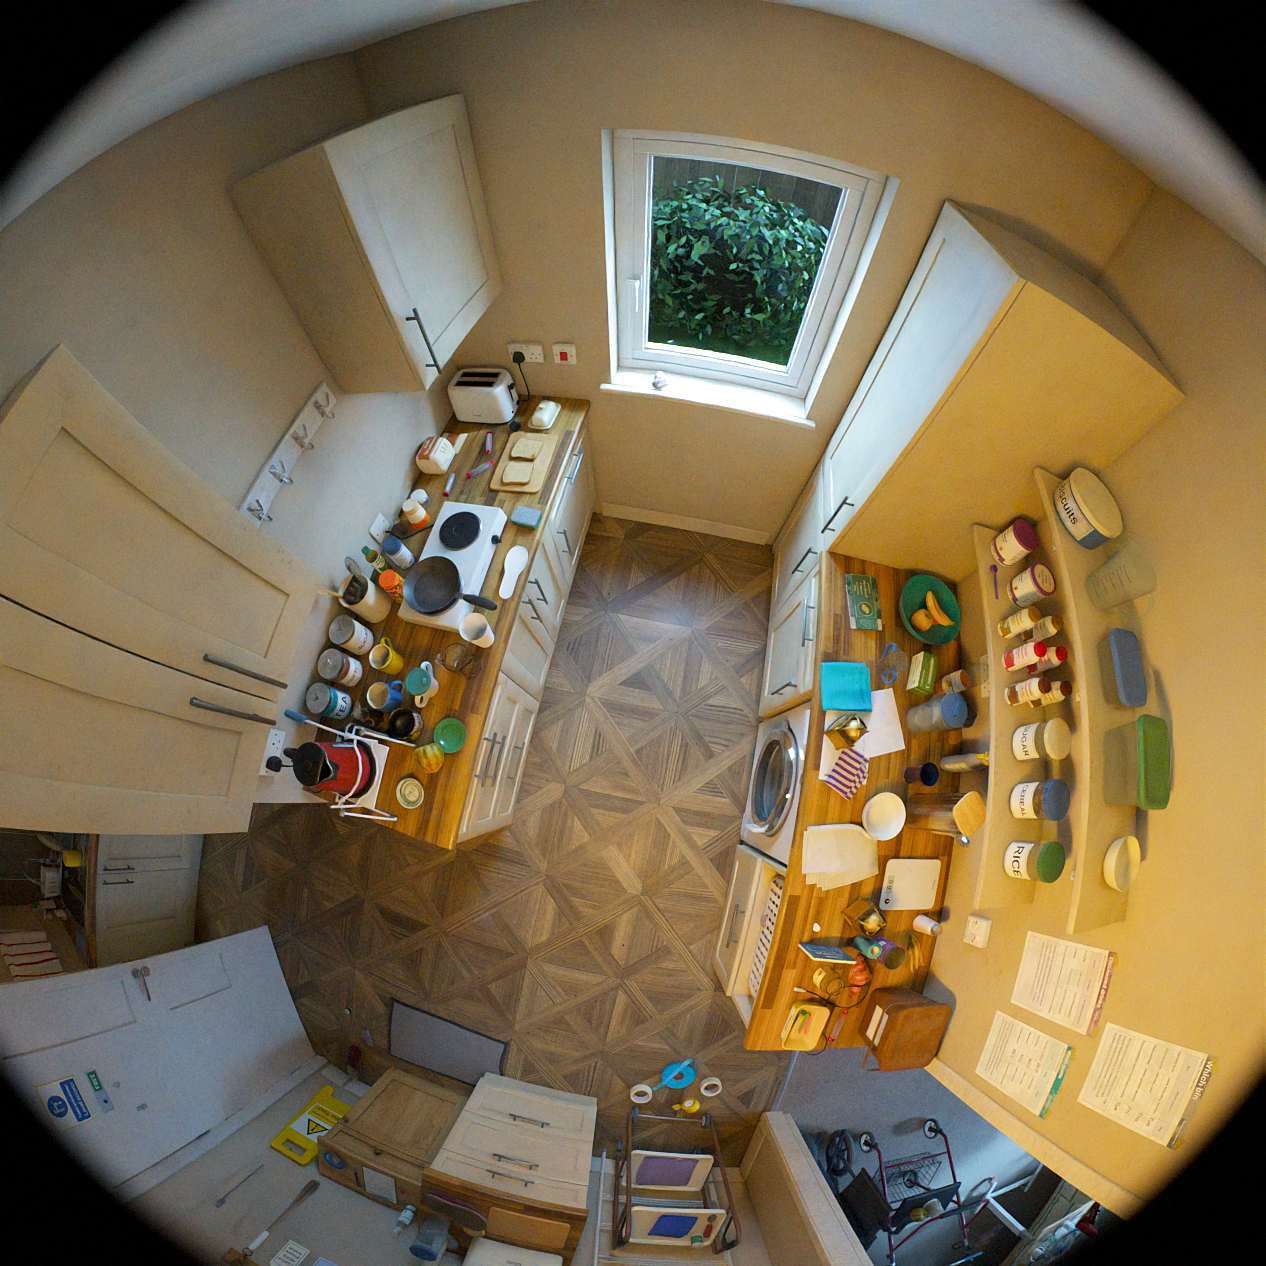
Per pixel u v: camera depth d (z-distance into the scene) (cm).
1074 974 47.9
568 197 89.0
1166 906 33.9
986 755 97.8
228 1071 83.1
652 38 41.5
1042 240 57.7
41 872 75.4
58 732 26.0
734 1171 119.6
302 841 188.8
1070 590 67.8
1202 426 37.3
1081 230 47.8
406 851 191.1
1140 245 36.4
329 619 125.1
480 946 175.8
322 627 122.2
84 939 76.0
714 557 247.1
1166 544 52.0
